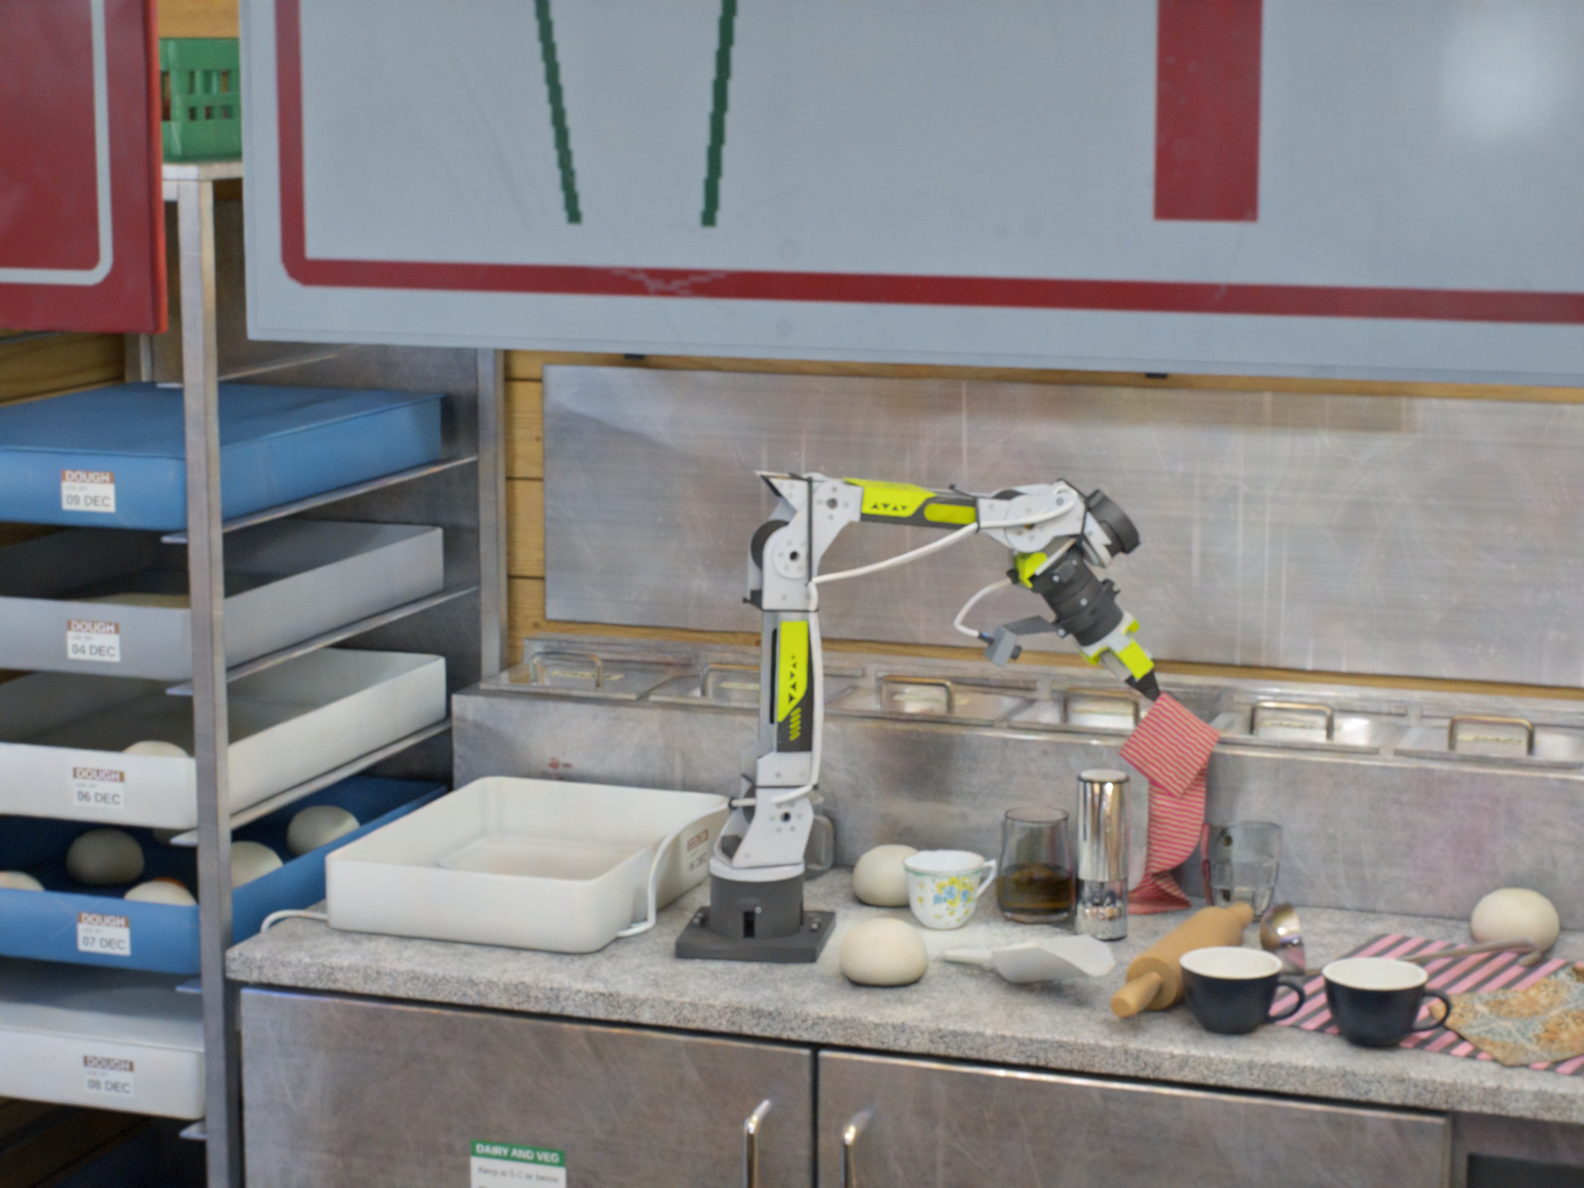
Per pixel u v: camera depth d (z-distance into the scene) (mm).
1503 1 1041
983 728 3596
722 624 3944
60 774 3449
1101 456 3757
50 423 3600
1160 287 1092
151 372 4098
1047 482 3783
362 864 3363
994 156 1103
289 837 3901
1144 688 3405
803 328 1135
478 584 3974
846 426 3853
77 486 3387
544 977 3223
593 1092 3203
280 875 3578
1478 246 1055
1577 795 3373
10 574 3780
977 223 1109
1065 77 1091
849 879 3592
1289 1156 2978
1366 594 3680
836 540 3879
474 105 1163
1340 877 3469
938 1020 3085
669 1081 3174
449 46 1163
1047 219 1101
